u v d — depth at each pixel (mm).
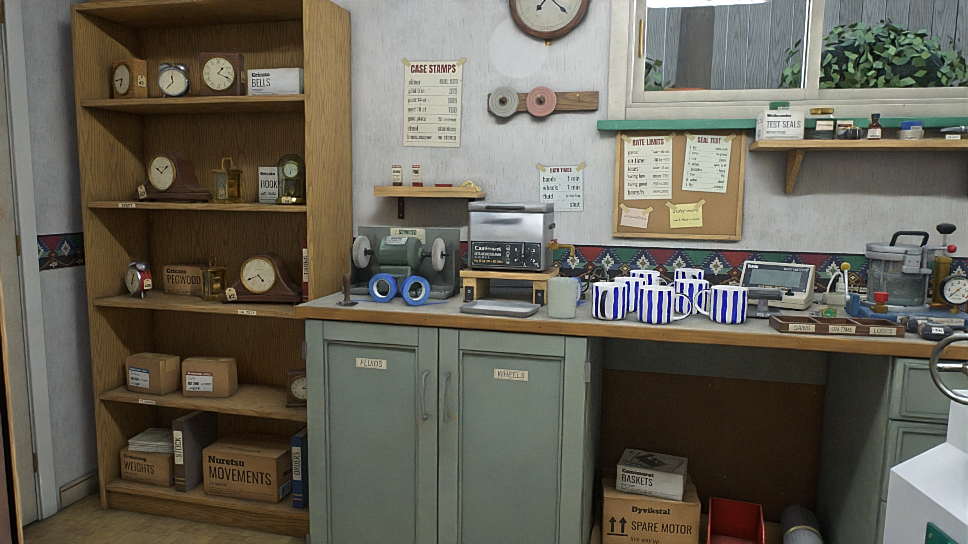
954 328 1639
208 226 2568
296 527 2314
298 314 1860
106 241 2438
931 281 1999
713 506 2060
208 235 2572
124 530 2345
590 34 2154
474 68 2259
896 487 1324
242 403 2351
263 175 2378
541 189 2250
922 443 1515
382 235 2169
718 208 2113
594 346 1845
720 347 2134
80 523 2388
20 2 2231
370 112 2369
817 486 2113
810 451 2110
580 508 1733
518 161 2261
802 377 2084
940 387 1176
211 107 2308
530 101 2189
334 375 1874
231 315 2590
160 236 2626
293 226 2479
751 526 2029
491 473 1794
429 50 2290
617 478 1995
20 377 2310
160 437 2528
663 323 1667
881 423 1570
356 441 1882
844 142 1849
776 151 2061
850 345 1522
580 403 1700
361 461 1886
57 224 2428
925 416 1504
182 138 2549
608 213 2209
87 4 2246
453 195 2194
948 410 1494
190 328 2643
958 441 1299
